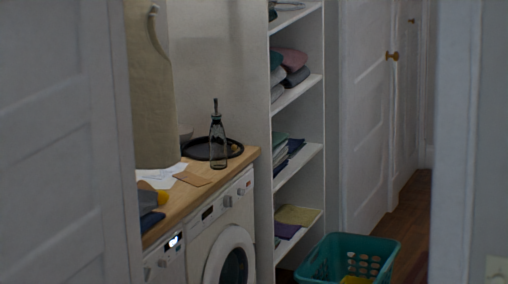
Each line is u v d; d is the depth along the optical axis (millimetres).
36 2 2111
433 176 2205
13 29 2048
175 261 3438
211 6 3881
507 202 2112
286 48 4440
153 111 3089
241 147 3950
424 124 6054
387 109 5288
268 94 3908
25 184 2153
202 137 4025
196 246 3582
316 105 4540
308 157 4433
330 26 4401
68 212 2325
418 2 5721
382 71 5116
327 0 4365
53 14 2175
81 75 2301
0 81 2029
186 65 4020
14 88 2076
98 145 2395
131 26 3017
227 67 3944
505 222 2130
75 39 2268
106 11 2357
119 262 2554
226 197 3734
